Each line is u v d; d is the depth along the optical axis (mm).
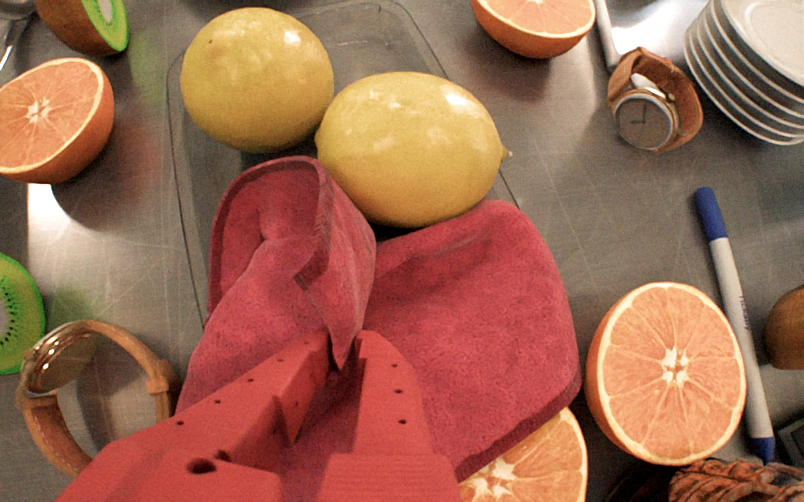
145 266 167
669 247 185
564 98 211
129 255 168
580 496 118
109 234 171
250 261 161
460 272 158
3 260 138
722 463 112
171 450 52
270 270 144
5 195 174
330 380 113
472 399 125
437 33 221
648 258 182
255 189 157
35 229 169
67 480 133
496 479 119
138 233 172
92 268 165
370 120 128
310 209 154
